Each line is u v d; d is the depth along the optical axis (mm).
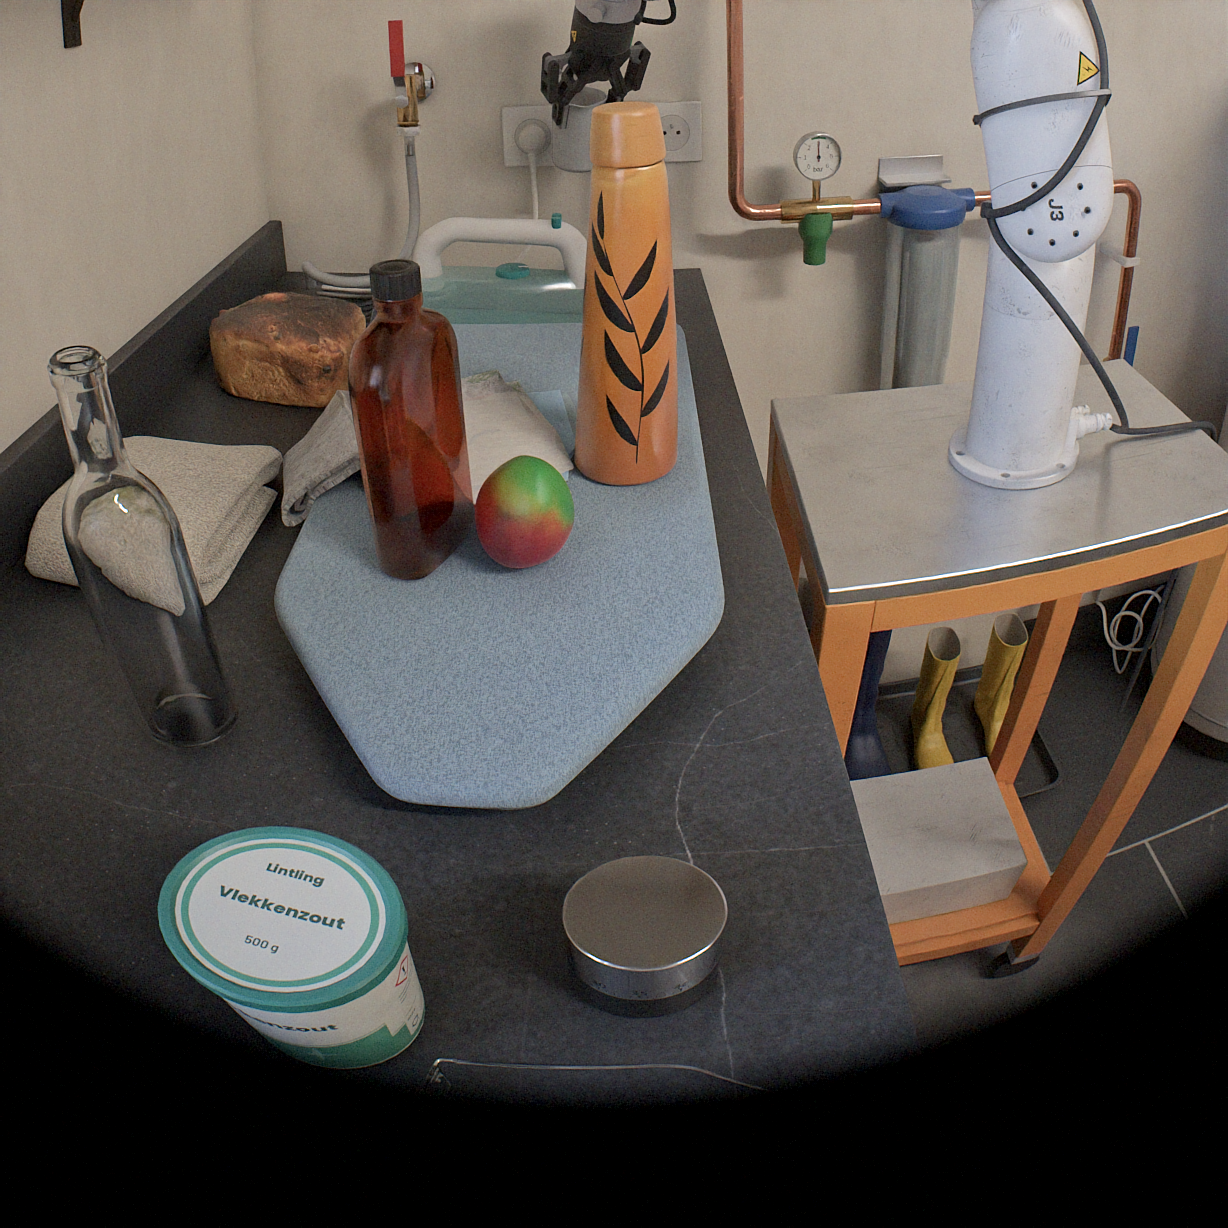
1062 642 890
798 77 1281
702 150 1295
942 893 699
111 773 368
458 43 1281
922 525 643
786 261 1314
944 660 1214
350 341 920
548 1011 243
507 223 1082
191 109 1063
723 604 521
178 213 1009
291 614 495
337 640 473
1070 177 582
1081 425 698
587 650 472
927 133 1288
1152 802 937
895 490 700
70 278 755
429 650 470
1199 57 1267
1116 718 1175
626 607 513
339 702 418
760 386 1339
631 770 418
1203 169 1290
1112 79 1274
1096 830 625
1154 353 1331
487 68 1285
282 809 370
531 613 509
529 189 1305
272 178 1310
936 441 773
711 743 437
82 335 764
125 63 896
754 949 277
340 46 1284
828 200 1216
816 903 302
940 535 625
